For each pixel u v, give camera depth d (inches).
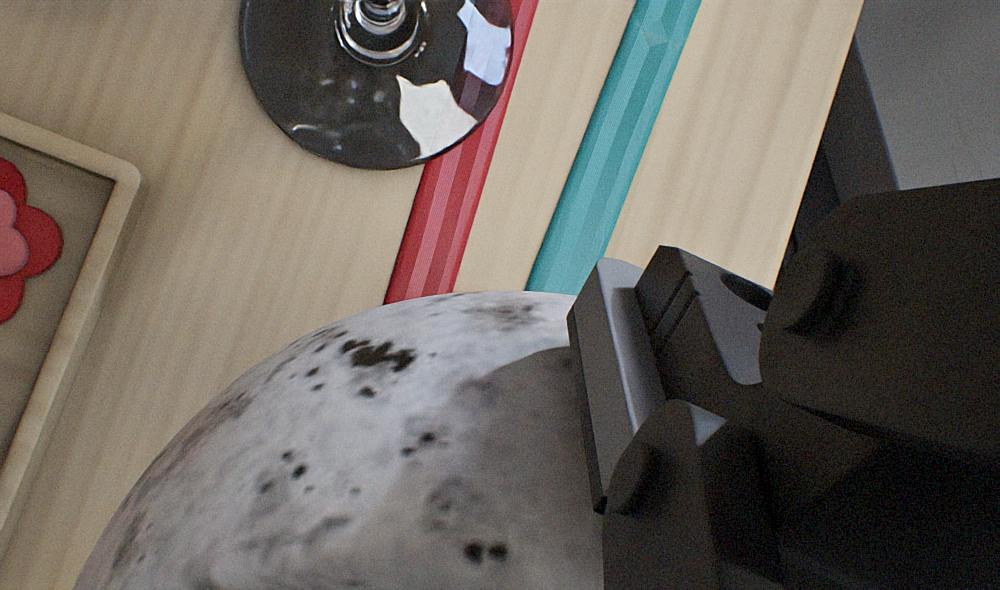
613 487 2.91
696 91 11.43
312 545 3.97
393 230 11.04
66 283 10.49
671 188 11.36
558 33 11.29
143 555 4.44
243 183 10.89
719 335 3.39
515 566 3.77
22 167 10.48
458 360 4.55
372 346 4.81
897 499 2.41
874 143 34.21
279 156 10.94
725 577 2.31
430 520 3.91
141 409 10.71
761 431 2.82
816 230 2.52
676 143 11.38
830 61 11.60
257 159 10.92
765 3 11.54
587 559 3.78
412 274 11.03
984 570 2.52
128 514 4.86
